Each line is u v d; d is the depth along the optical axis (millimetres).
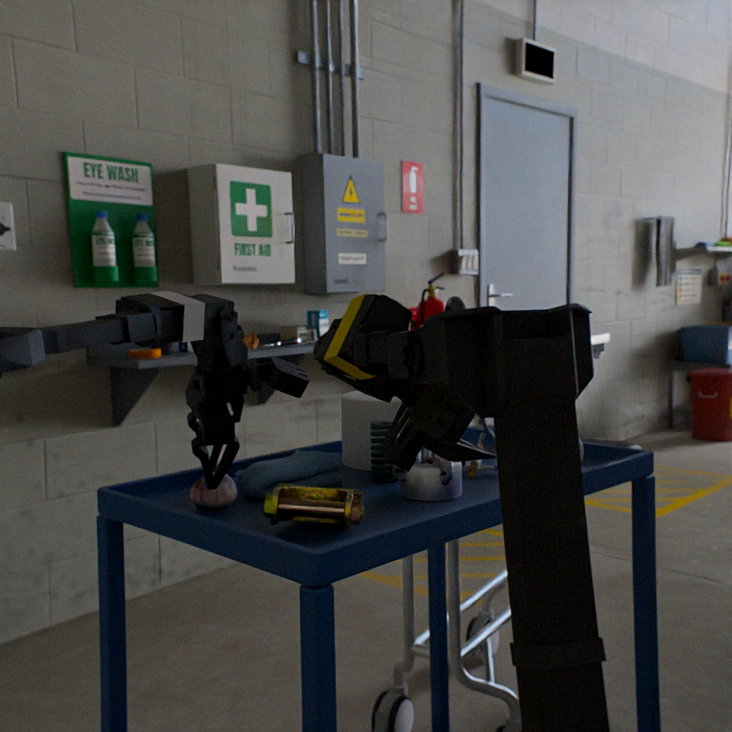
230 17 3221
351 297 3776
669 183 6160
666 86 6008
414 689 2288
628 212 5729
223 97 3208
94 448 2879
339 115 3666
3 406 2651
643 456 1209
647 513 1228
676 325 6398
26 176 2673
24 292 2681
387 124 3898
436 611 1534
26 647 2657
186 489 1148
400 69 3946
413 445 849
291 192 3480
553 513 457
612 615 2777
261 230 3151
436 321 470
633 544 1247
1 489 2662
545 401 461
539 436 458
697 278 6609
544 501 456
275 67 3390
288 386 990
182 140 3080
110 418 2917
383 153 3888
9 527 2687
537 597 451
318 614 786
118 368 2894
